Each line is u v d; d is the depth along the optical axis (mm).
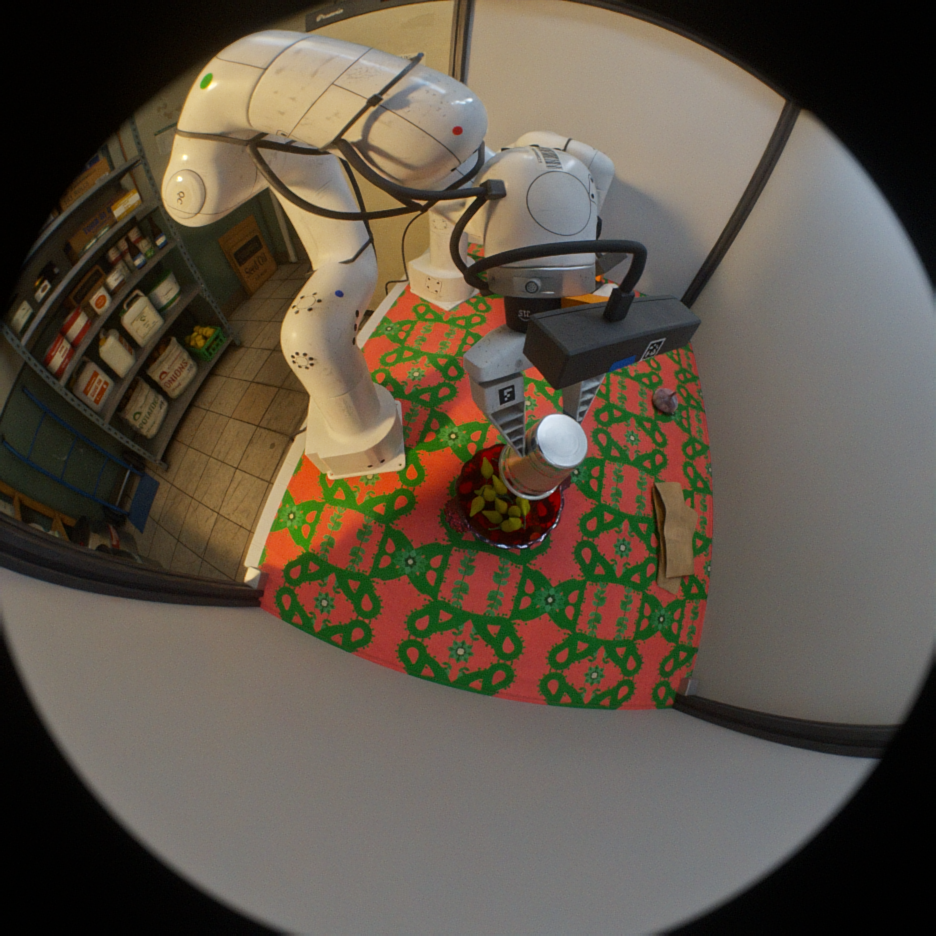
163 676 96
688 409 575
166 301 889
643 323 133
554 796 127
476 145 99
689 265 574
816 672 140
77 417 628
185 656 136
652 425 547
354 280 265
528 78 239
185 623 184
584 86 226
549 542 454
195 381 1302
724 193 329
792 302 273
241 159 79
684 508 464
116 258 458
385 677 327
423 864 53
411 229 1021
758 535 346
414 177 119
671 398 525
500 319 619
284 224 1557
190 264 871
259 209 1367
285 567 409
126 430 1058
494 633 401
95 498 777
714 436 530
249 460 1277
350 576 416
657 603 424
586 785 141
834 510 197
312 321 232
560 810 109
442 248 507
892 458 101
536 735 245
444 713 265
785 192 176
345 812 77
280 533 428
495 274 173
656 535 466
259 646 245
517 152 104
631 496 489
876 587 97
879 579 96
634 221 534
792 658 190
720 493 477
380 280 1324
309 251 257
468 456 496
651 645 397
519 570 436
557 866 54
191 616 206
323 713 178
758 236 320
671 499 460
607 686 373
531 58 180
